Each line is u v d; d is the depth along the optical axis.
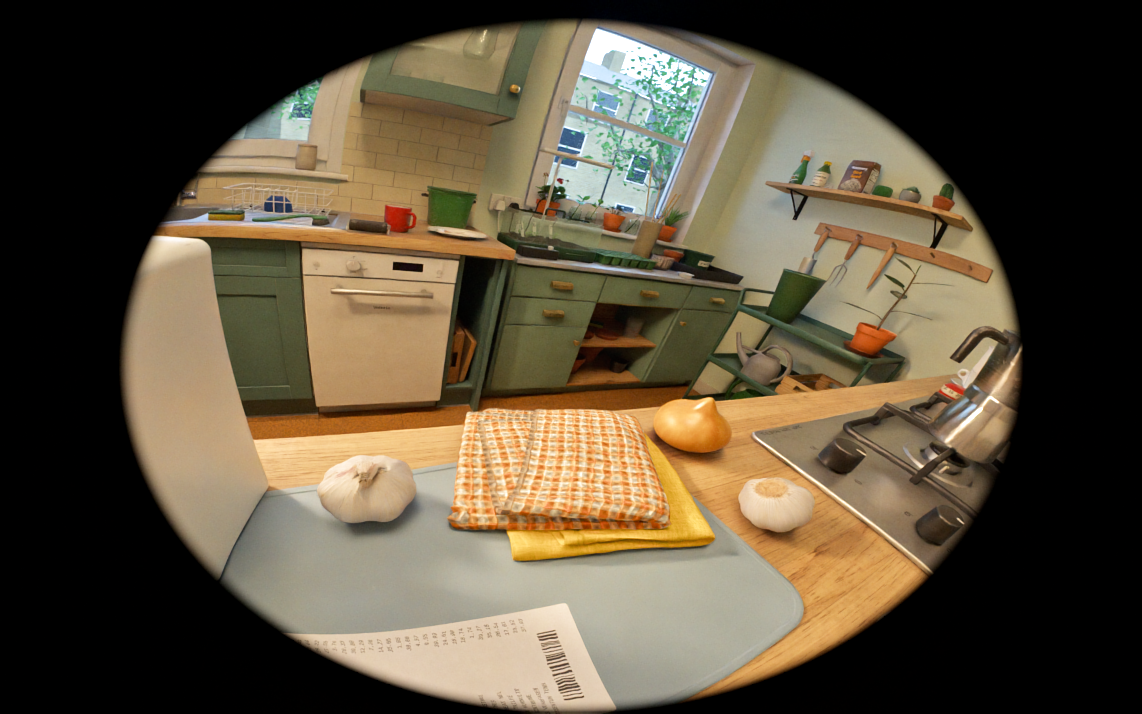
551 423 0.302
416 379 1.441
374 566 0.178
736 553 0.234
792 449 0.371
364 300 1.170
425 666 0.135
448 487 0.242
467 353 1.541
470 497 0.224
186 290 0.116
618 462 0.265
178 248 0.108
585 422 0.308
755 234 2.004
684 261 2.110
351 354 1.268
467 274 1.624
